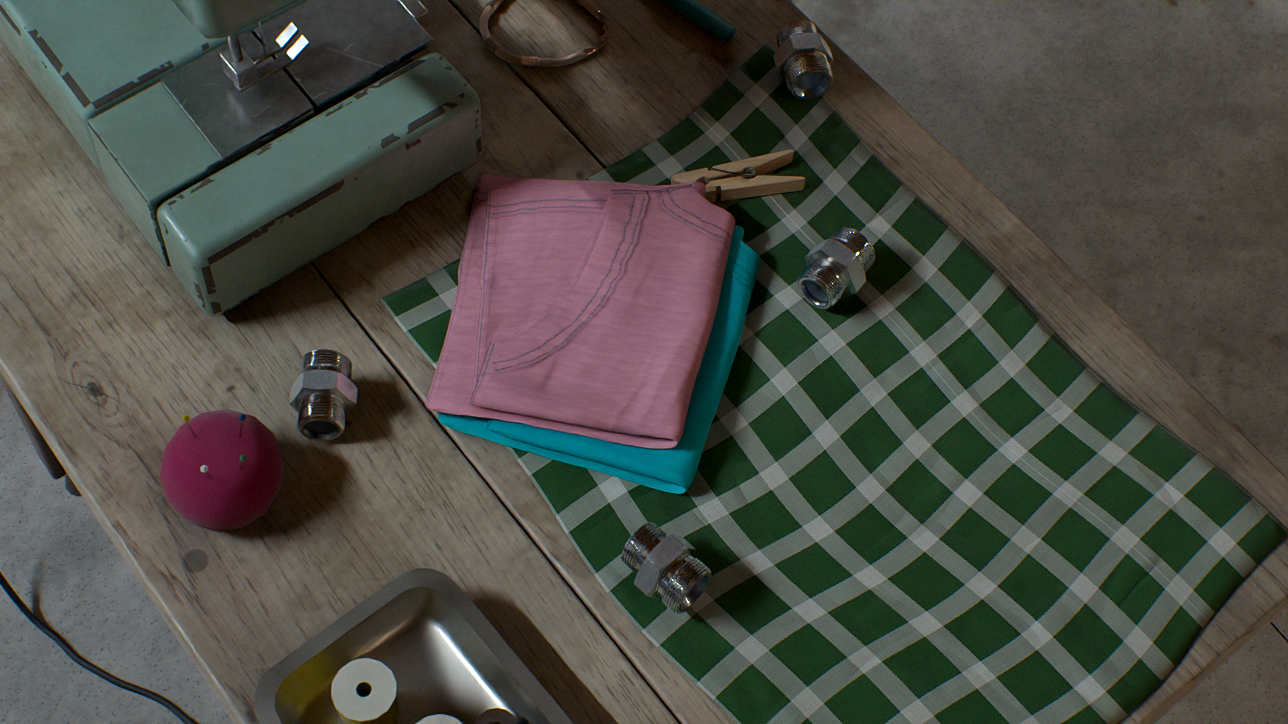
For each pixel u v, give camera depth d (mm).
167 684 1685
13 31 1030
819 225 1036
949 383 984
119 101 994
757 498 945
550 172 1051
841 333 999
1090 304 1014
